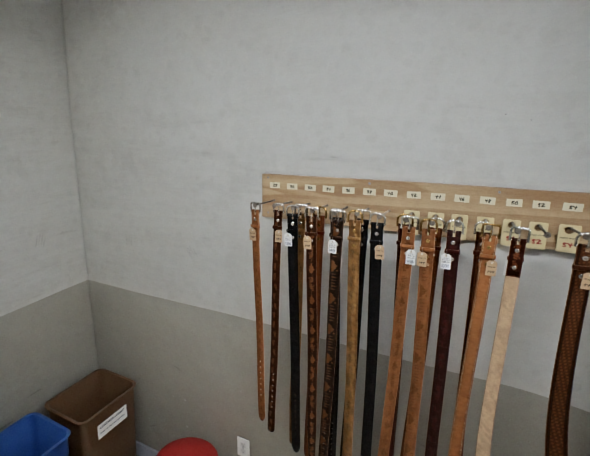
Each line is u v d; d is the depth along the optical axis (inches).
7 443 72.74
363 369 62.43
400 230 50.27
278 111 60.40
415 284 55.95
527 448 53.35
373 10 51.30
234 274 70.66
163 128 71.52
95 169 82.04
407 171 53.42
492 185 48.95
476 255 46.45
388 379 53.74
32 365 79.75
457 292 53.48
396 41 50.79
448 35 47.86
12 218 73.41
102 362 94.47
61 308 84.89
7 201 72.24
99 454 78.53
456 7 46.84
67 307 86.23
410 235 48.41
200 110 67.02
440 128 50.47
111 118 77.03
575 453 51.18
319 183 58.82
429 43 49.04
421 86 50.52
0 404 74.73
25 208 75.54
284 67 58.57
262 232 66.11
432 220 46.24
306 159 59.82
